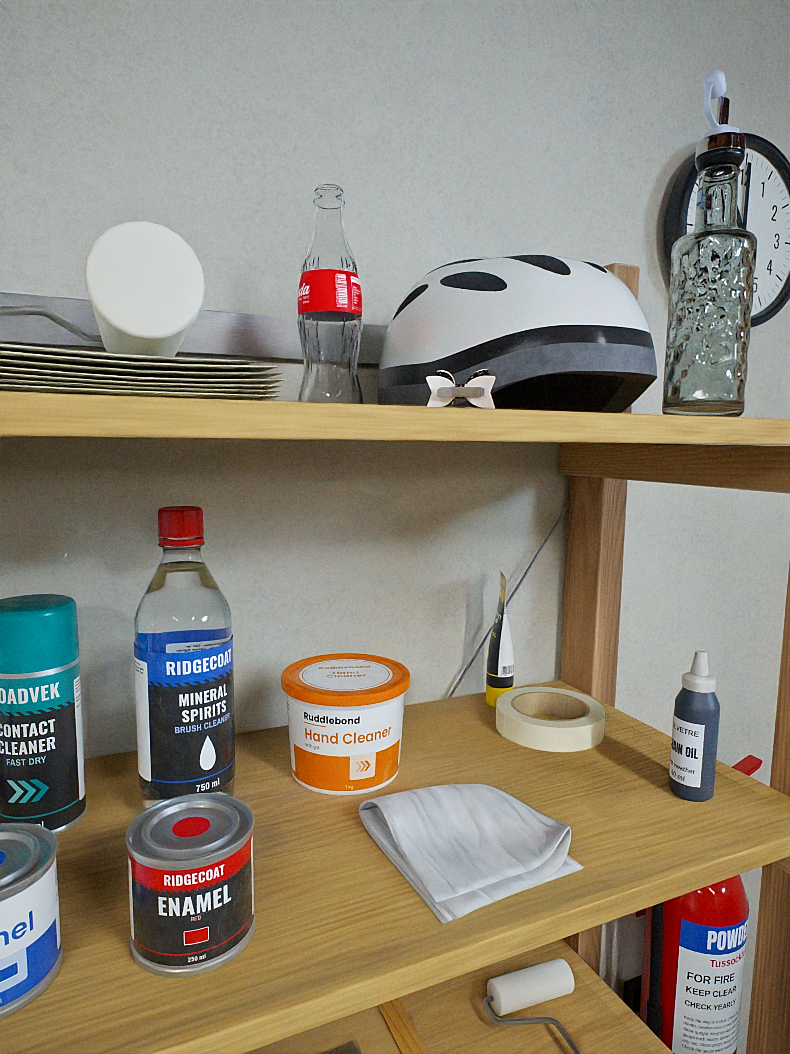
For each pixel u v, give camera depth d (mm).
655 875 487
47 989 380
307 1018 375
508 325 480
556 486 859
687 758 582
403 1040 739
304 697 576
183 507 551
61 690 520
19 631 498
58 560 633
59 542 631
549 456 849
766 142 881
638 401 898
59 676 518
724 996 887
